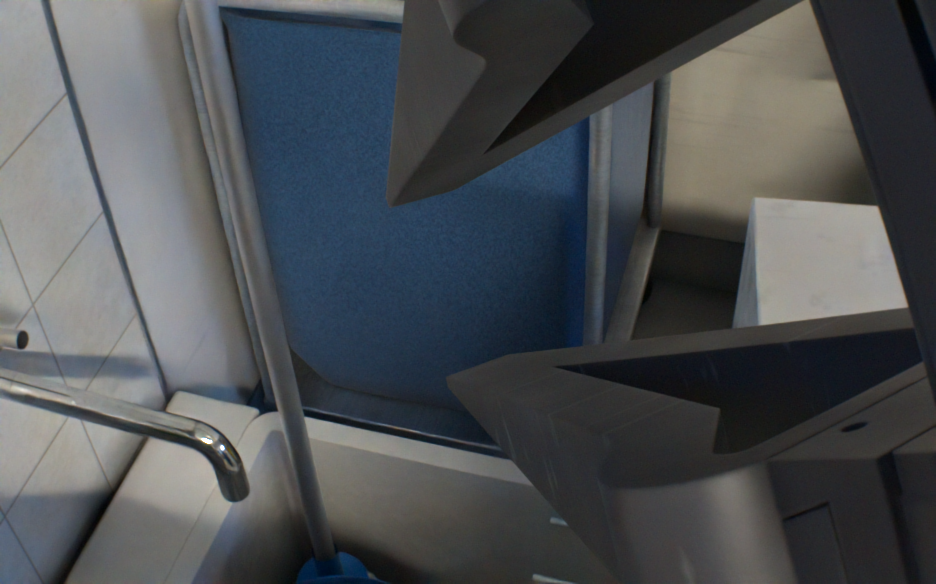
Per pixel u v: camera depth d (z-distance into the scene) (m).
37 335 1.108
